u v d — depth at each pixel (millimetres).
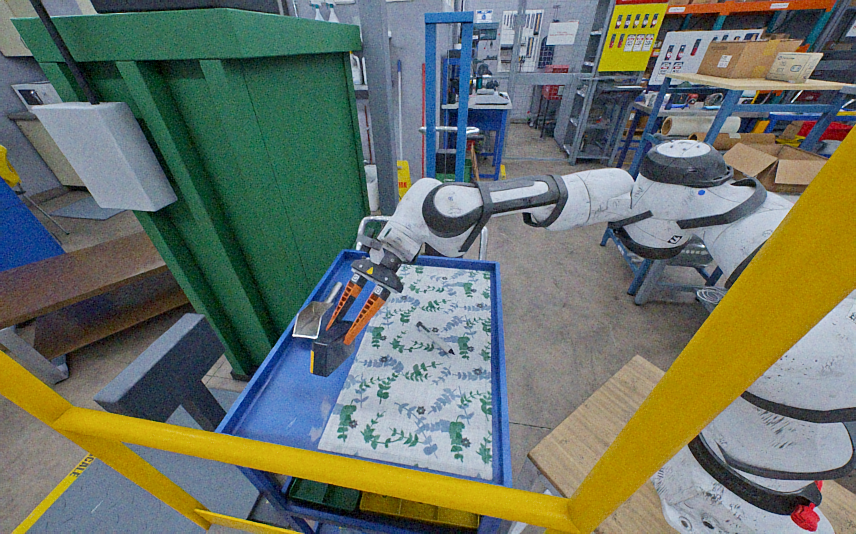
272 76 912
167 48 723
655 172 502
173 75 823
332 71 1270
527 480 586
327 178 1307
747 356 120
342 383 629
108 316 1828
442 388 613
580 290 2179
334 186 1379
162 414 620
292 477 778
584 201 574
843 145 90
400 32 2825
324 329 721
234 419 555
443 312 787
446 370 647
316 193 1226
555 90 5153
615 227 608
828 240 92
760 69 1569
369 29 1343
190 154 923
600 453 544
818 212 94
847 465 333
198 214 1008
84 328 1752
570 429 579
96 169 858
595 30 4002
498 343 671
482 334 725
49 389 334
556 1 5411
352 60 2889
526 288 2208
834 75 5032
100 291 1609
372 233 573
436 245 621
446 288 863
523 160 4579
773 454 355
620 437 195
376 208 3277
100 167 851
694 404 143
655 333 1848
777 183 1282
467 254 2578
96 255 1855
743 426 373
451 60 2947
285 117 990
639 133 5698
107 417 341
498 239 2764
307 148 1133
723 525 426
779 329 110
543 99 6309
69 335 1711
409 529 711
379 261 600
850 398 276
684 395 145
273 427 559
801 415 304
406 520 718
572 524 259
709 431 421
